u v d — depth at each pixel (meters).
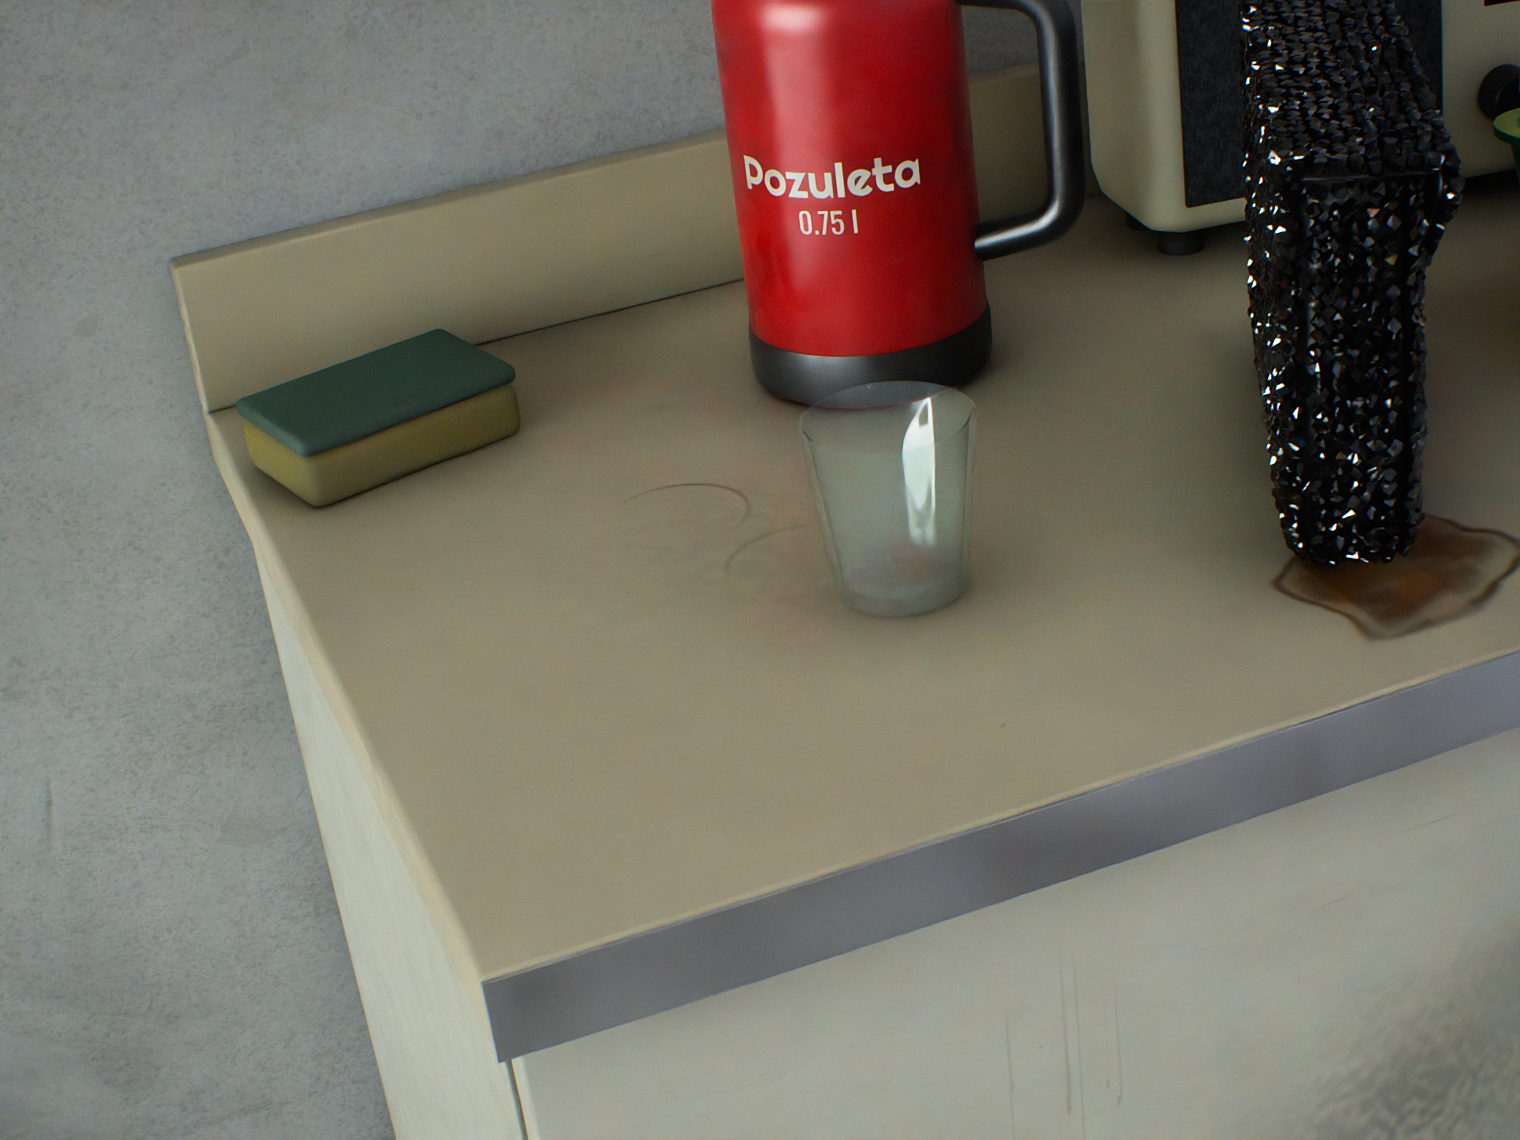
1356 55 0.878
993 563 0.896
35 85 1.048
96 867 1.211
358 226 1.096
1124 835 0.772
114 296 1.099
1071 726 0.793
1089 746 0.782
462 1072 0.900
